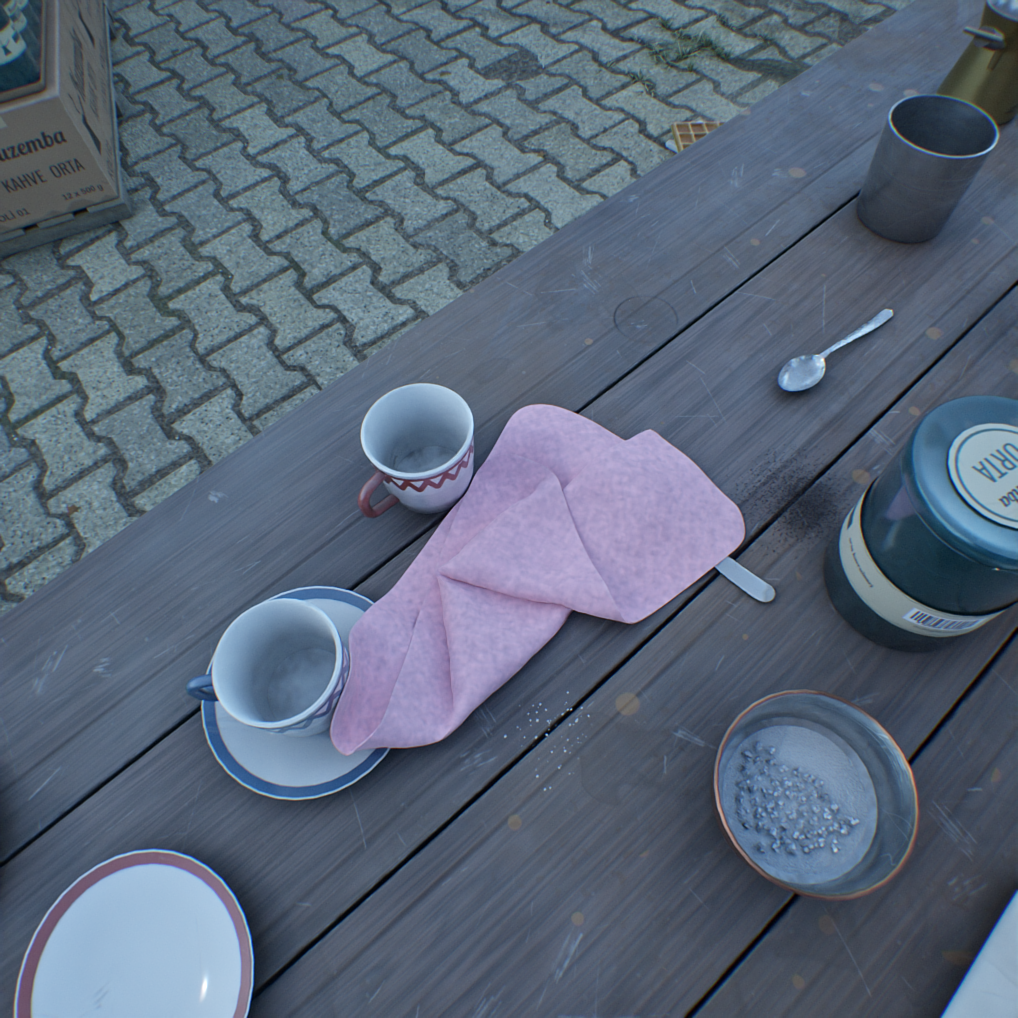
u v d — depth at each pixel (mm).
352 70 2067
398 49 2103
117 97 2035
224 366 1535
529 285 514
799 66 1934
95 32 2016
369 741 339
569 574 390
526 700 373
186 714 382
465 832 344
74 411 1509
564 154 1800
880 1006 297
